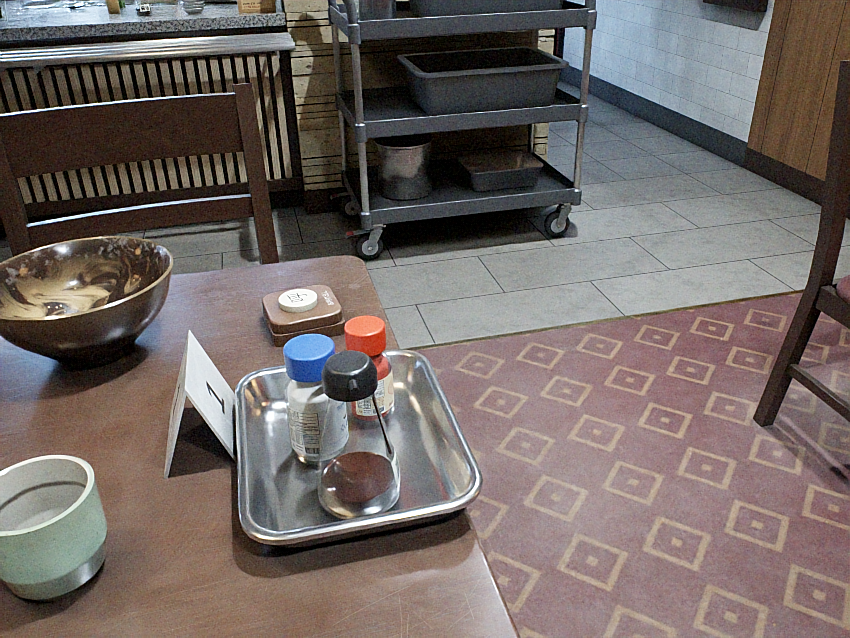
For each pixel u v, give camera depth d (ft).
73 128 4.038
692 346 6.820
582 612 4.285
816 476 5.249
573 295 7.762
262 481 1.818
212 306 2.690
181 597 1.547
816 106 9.707
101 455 1.960
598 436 5.698
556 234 9.103
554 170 9.451
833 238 4.799
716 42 11.553
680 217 9.613
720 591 4.394
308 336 1.832
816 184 9.897
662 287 7.878
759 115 10.812
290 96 9.397
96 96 8.840
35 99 8.664
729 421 5.826
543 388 6.281
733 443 5.589
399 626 1.473
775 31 10.256
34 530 1.404
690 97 12.427
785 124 10.314
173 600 1.541
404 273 8.322
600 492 5.156
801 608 4.276
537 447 5.599
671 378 6.370
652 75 13.484
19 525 1.605
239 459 1.773
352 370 1.570
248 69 9.078
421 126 7.944
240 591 1.557
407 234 9.316
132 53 7.752
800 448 5.521
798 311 5.168
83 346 2.171
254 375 2.095
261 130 9.461
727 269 8.227
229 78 9.073
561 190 8.724
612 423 5.837
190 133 4.254
